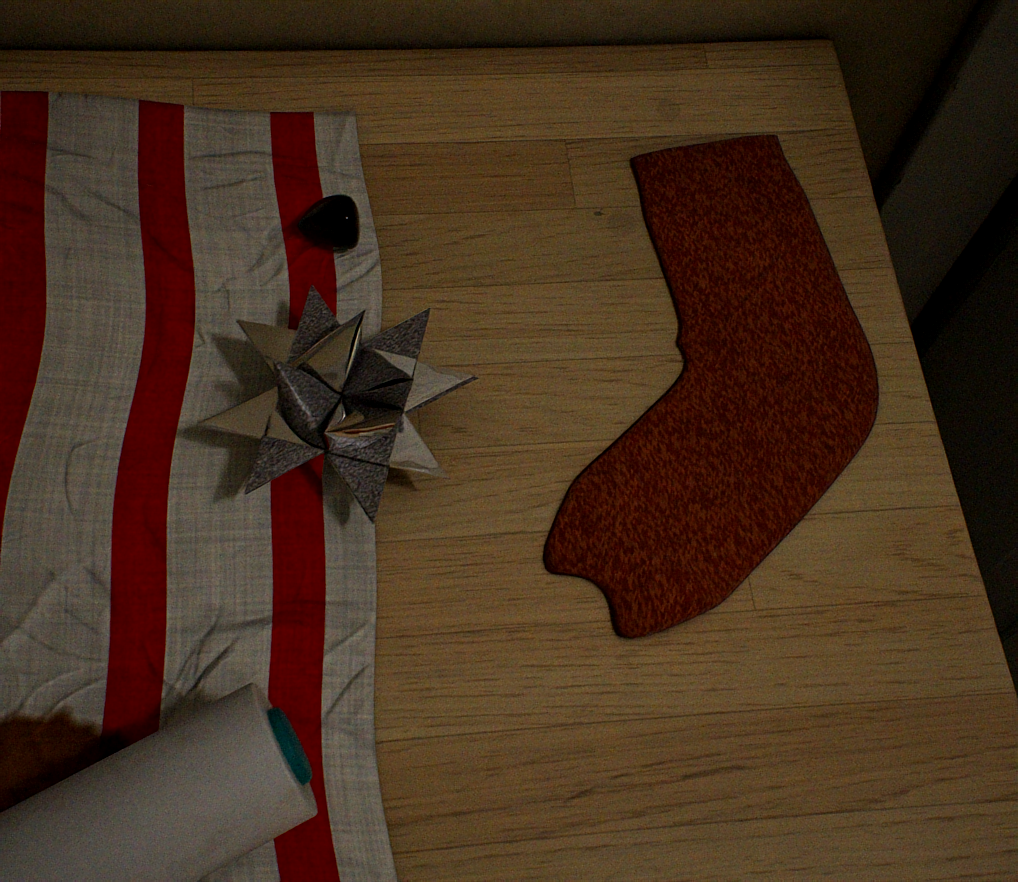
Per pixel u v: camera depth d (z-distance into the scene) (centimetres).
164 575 55.6
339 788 52.4
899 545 59.4
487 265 64.0
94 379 59.3
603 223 65.7
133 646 54.2
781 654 56.7
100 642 54.2
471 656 55.4
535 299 63.4
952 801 54.6
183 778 45.9
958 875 53.4
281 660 54.5
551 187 66.4
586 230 65.5
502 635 55.9
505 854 52.0
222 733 46.5
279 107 67.0
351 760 52.9
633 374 62.1
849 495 60.3
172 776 46.0
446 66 69.2
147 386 59.4
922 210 85.4
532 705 54.7
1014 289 88.0
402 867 51.5
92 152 64.6
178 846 45.7
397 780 52.9
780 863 52.9
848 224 67.0
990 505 94.4
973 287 93.0
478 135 67.4
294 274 62.7
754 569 58.3
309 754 52.9
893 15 72.2
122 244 62.5
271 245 63.3
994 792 54.9
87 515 56.5
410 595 56.3
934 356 99.4
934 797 54.6
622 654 56.0
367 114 67.3
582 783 53.5
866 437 61.5
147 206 63.6
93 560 55.7
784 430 61.0
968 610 58.4
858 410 61.9
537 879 51.7
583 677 55.4
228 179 64.7
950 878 53.3
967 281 94.0
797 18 71.5
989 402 92.7
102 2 65.5
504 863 51.9
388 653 55.1
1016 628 93.4
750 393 61.6
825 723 55.5
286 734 47.5
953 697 56.5
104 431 58.3
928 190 83.5
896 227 86.8
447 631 55.7
